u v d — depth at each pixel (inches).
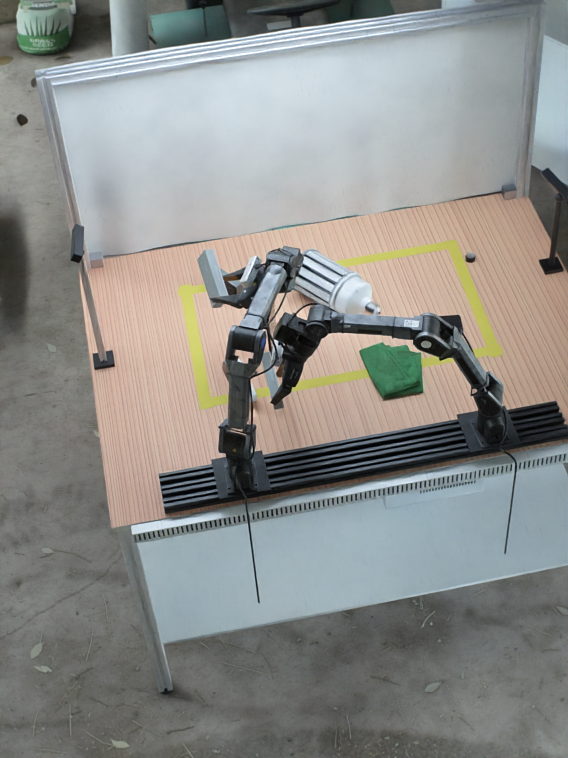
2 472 184.82
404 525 163.82
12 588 171.11
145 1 210.55
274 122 151.01
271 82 146.80
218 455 138.16
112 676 161.36
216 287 140.74
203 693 159.16
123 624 166.54
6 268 214.70
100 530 177.00
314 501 133.66
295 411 141.86
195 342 149.79
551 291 152.70
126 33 208.57
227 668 161.42
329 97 149.75
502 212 162.83
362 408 141.67
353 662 161.14
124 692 159.73
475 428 136.81
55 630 166.35
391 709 156.40
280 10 184.67
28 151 236.50
